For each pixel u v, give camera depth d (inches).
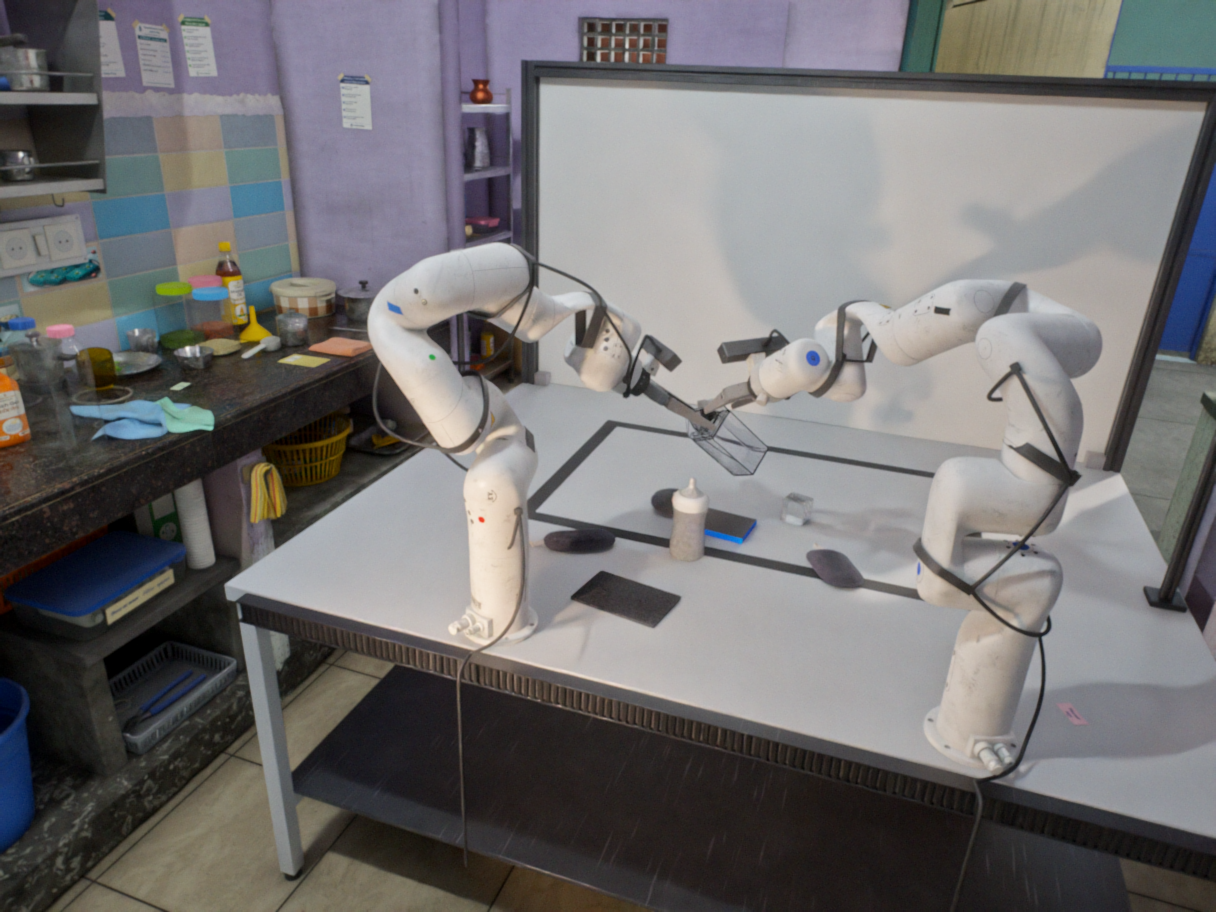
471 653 52.17
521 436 54.01
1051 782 44.95
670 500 71.47
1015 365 39.22
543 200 94.68
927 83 77.31
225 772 81.77
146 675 86.64
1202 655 56.10
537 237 95.95
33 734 75.87
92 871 71.09
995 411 87.15
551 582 61.26
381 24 98.04
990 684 44.19
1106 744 47.82
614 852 63.90
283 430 82.81
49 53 73.53
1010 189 79.33
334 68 102.07
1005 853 65.24
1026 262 81.15
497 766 71.52
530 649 53.84
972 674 44.61
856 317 52.19
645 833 65.65
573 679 51.45
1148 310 78.76
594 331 55.52
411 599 58.53
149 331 91.13
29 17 72.86
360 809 66.72
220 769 82.09
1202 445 105.14
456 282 46.64
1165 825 42.72
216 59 95.92
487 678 52.74
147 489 68.54
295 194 110.40
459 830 65.22
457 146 103.92
